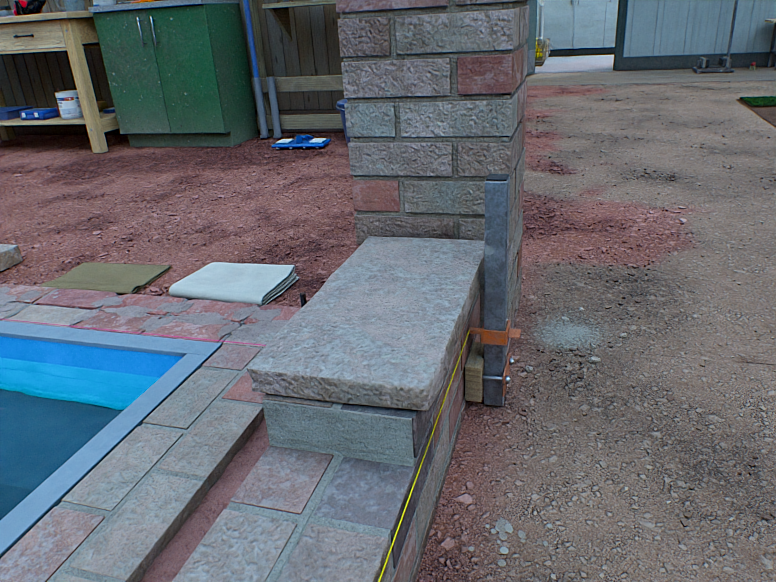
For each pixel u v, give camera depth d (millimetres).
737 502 987
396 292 1068
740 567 876
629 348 1437
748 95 4659
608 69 6833
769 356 1367
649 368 1353
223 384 1306
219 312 1628
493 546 937
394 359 864
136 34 3794
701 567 880
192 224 2529
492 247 1113
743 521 951
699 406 1221
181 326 1567
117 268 2087
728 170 2781
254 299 1745
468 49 1156
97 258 2223
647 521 962
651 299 1659
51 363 1590
